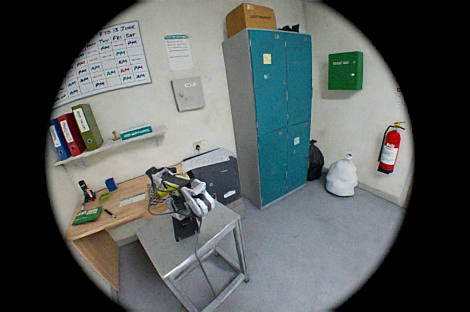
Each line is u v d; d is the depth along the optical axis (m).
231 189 1.567
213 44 1.428
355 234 1.364
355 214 1.573
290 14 1.679
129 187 1.323
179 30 1.257
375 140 1.609
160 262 0.667
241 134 1.700
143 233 0.835
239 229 0.915
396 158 1.372
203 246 0.727
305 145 1.834
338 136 2.004
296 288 1.067
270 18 1.229
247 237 1.563
